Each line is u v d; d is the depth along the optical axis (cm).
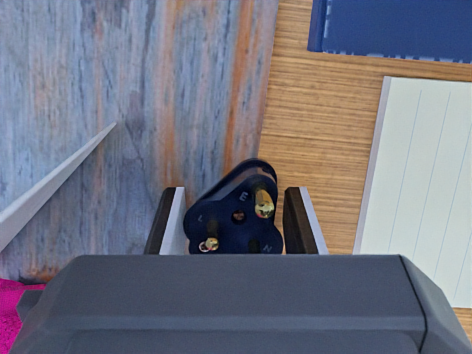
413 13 16.0
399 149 18.4
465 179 18.9
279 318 10.2
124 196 19.3
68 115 18.2
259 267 11.6
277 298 10.7
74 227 19.7
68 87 17.8
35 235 19.8
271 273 11.4
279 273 11.4
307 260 11.8
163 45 17.4
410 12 16.0
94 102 18.0
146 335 10.1
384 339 10.0
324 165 19.5
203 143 18.7
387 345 9.8
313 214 16.0
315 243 14.3
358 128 19.0
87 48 17.4
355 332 10.1
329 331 10.2
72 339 10.3
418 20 16.0
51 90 17.8
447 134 18.2
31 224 19.6
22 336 11.1
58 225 19.7
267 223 17.9
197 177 19.1
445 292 20.6
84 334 10.2
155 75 17.8
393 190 18.9
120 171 19.0
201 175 19.1
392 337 10.0
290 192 17.6
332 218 20.3
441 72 18.3
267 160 19.3
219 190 18.5
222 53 17.6
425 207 19.2
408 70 18.3
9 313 19.5
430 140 18.3
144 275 11.4
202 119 18.4
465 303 20.8
